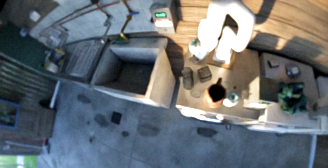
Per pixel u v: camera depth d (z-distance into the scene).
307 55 0.564
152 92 0.909
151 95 0.900
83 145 1.816
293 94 0.553
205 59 0.845
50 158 1.936
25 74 1.580
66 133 2.004
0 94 0.994
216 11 0.387
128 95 0.911
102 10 0.729
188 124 1.552
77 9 0.744
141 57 1.216
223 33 0.587
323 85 0.521
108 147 1.698
